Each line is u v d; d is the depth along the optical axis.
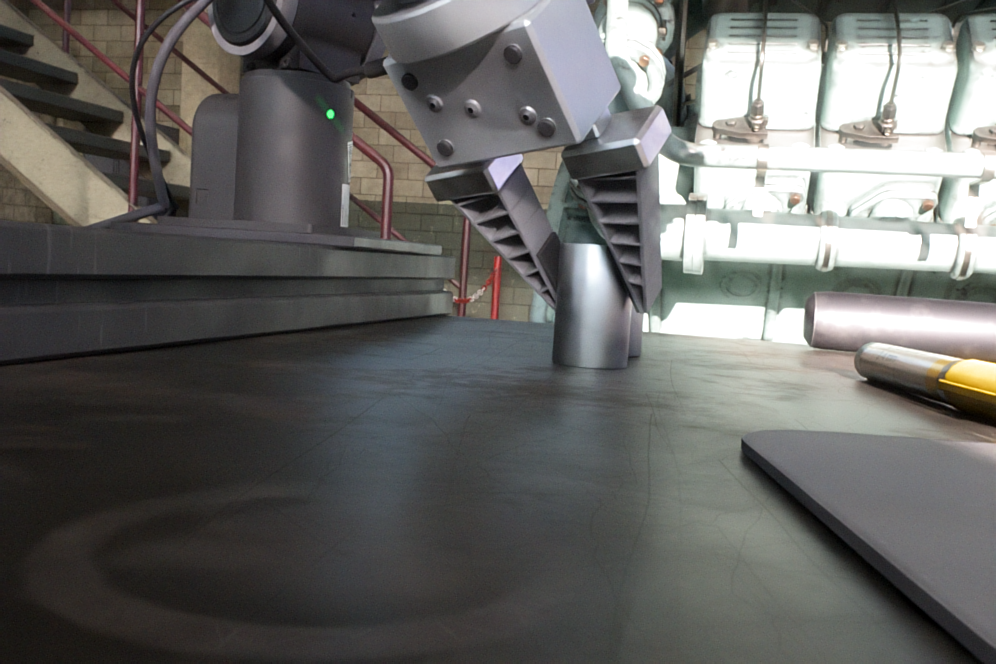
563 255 0.378
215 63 7.244
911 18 1.316
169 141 5.204
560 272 0.380
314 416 0.223
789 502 0.168
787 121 1.346
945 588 0.115
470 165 0.362
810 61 1.278
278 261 0.418
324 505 0.145
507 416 0.242
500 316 7.190
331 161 0.533
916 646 0.104
